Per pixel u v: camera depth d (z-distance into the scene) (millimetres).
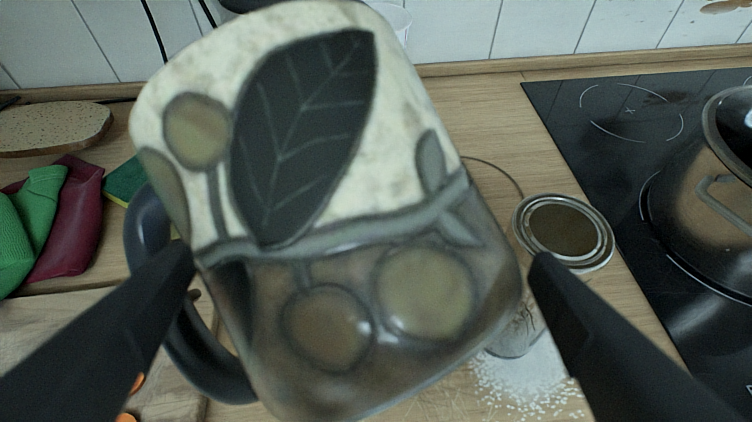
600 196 485
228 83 93
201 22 559
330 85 96
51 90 600
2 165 527
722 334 374
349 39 102
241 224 94
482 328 95
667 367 73
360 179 93
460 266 96
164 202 112
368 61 103
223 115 93
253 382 107
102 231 457
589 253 241
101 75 603
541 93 622
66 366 66
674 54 677
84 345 70
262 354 98
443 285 93
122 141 557
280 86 93
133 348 79
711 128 374
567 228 253
